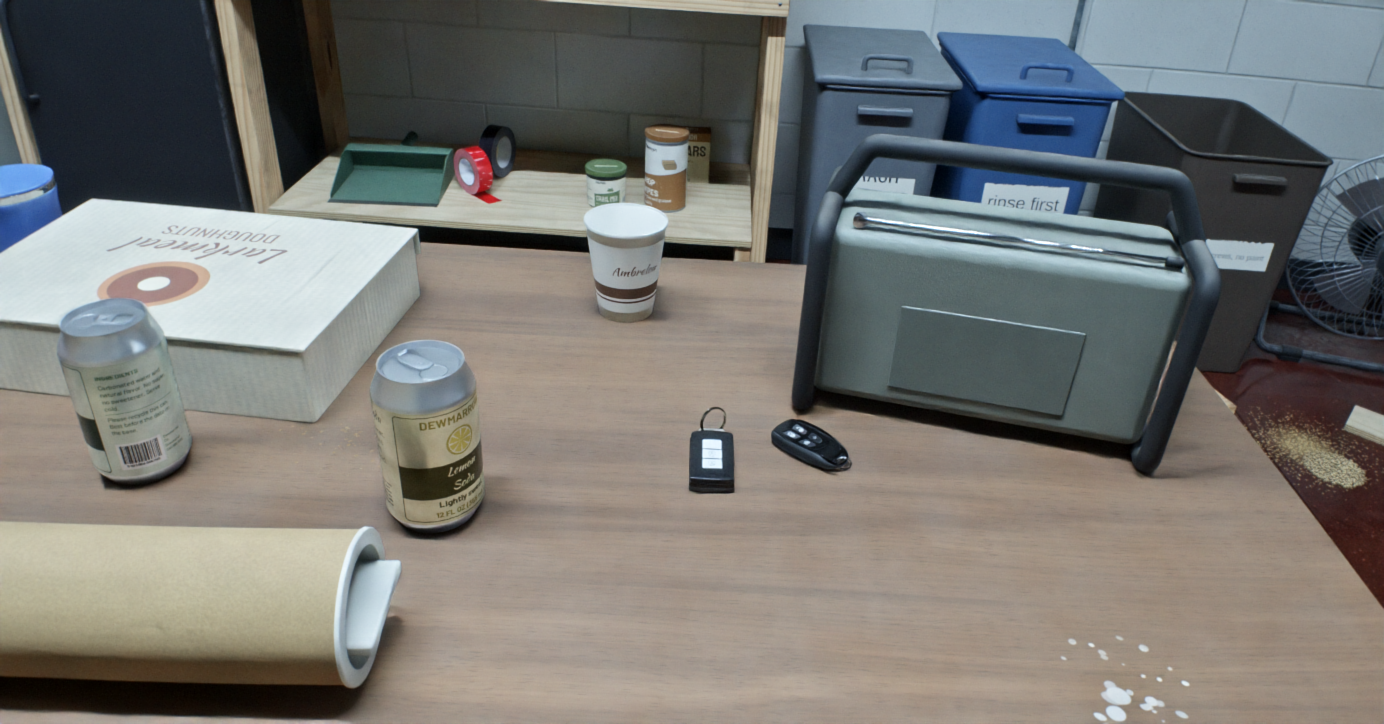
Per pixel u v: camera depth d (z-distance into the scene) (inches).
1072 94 80.51
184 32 80.51
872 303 29.90
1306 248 110.44
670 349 35.15
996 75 82.88
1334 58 99.49
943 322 29.57
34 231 35.48
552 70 103.24
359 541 20.81
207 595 19.64
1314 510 76.70
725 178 103.03
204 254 33.70
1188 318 27.08
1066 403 29.96
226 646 19.63
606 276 35.63
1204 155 82.87
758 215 88.03
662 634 23.27
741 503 27.68
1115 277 27.71
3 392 30.57
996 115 82.05
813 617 24.01
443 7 100.42
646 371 33.72
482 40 101.95
